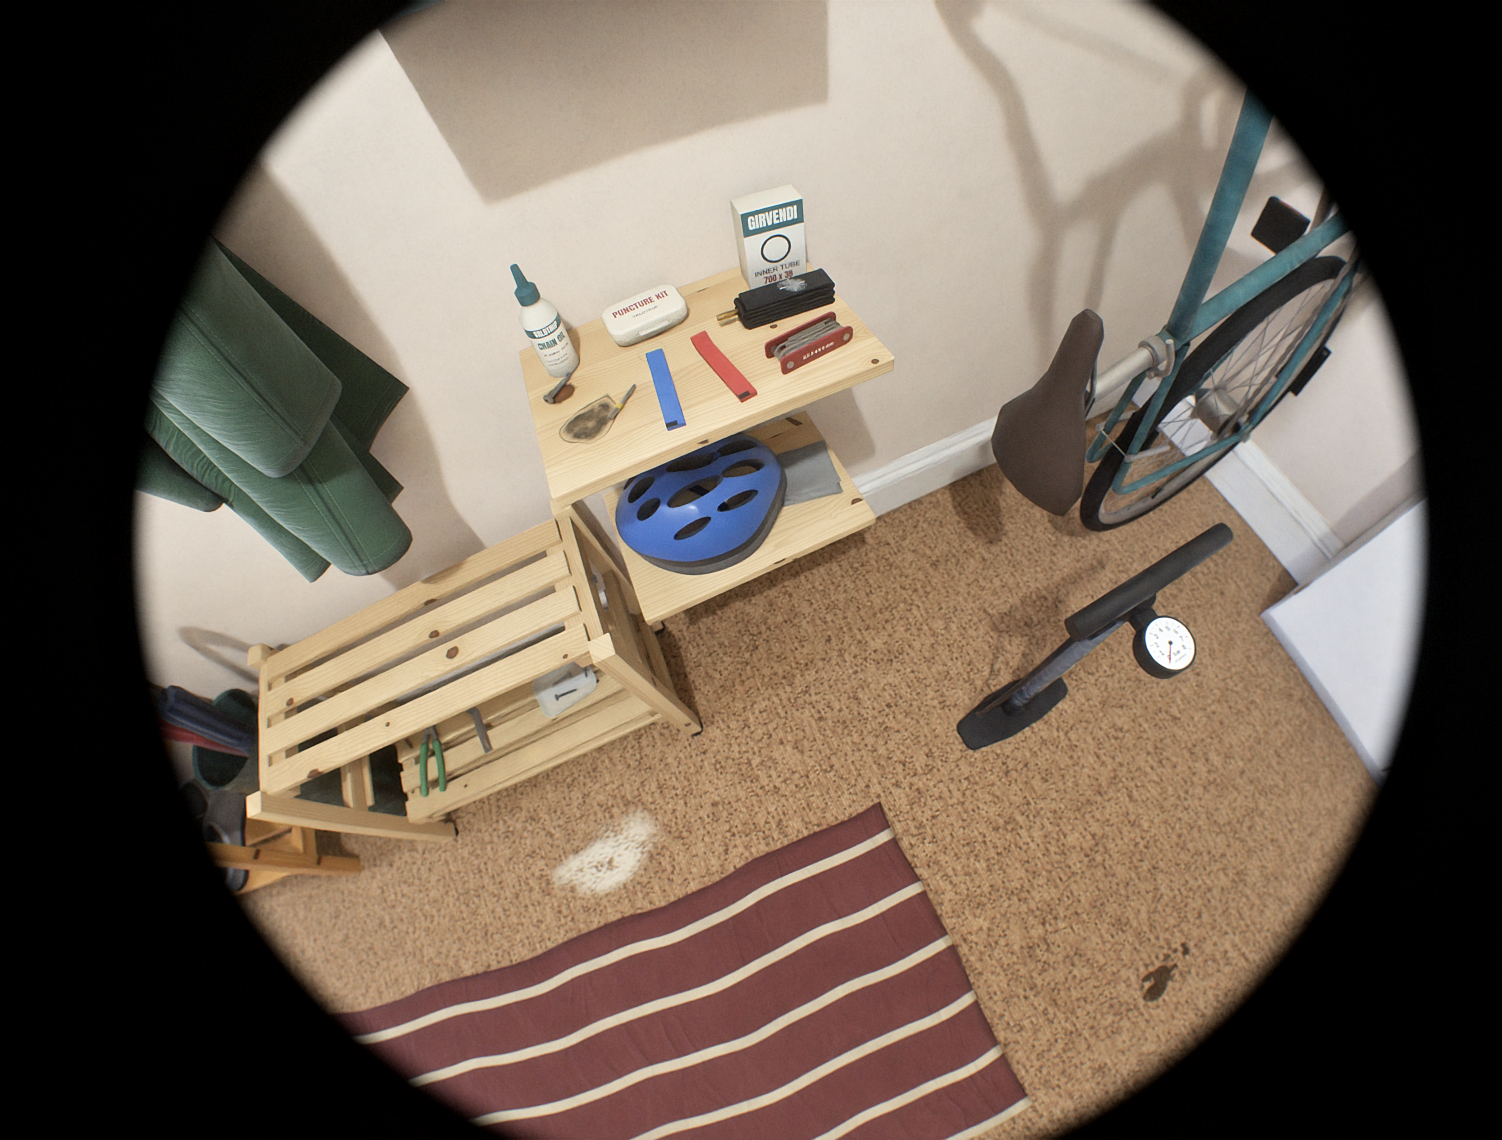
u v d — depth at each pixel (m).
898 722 1.094
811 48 0.486
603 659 0.668
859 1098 0.756
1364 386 0.843
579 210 0.531
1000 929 0.882
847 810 1.018
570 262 0.573
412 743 0.973
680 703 0.981
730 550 0.775
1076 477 0.617
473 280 0.536
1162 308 1.189
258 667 0.721
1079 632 0.543
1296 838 0.869
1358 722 0.870
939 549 1.283
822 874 0.960
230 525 0.592
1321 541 1.048
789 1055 0.804
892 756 1.062
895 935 0.894
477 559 0.774
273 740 0.654
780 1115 0.750
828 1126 0.735
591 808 1.054
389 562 0.575
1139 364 0.589
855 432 1.068
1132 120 0.702
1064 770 1.011
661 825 1.030
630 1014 0.851
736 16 0.436
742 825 1.020
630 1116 0.757
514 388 0.667
